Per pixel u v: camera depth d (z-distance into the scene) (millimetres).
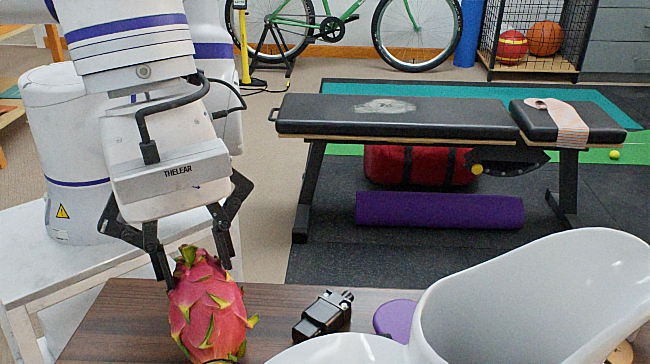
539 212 2057
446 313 270
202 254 513
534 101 1882
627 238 232
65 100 825
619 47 3306
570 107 1834
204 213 1031
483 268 258
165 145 457
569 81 3473
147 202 462
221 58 889
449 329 278
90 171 891
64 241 936
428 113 1777
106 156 450
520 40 3347
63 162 876
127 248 929
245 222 1973
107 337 544
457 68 3690
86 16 404
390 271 1727
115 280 621
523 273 255
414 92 3218
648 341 552
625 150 2547
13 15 521
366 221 1913
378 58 3870
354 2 3696
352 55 3868
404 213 1894
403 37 3801
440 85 3353
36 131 863
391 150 2096
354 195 2147
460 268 1747
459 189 2203
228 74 903
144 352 527
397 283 1675
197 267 506
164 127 454
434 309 261
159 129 452
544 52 3563
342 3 3703
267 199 2119
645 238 1916
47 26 2644
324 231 1920
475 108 1823
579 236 240
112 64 412
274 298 598
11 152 2446
